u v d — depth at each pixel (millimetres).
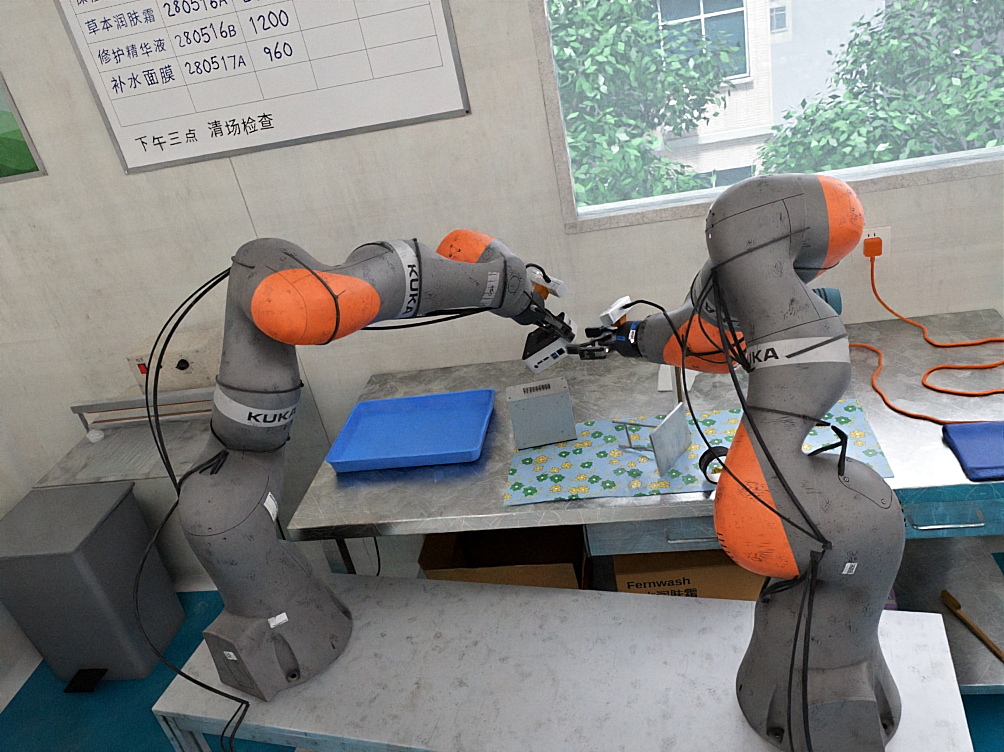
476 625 1534
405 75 1853
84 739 2274
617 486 1596
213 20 1852
